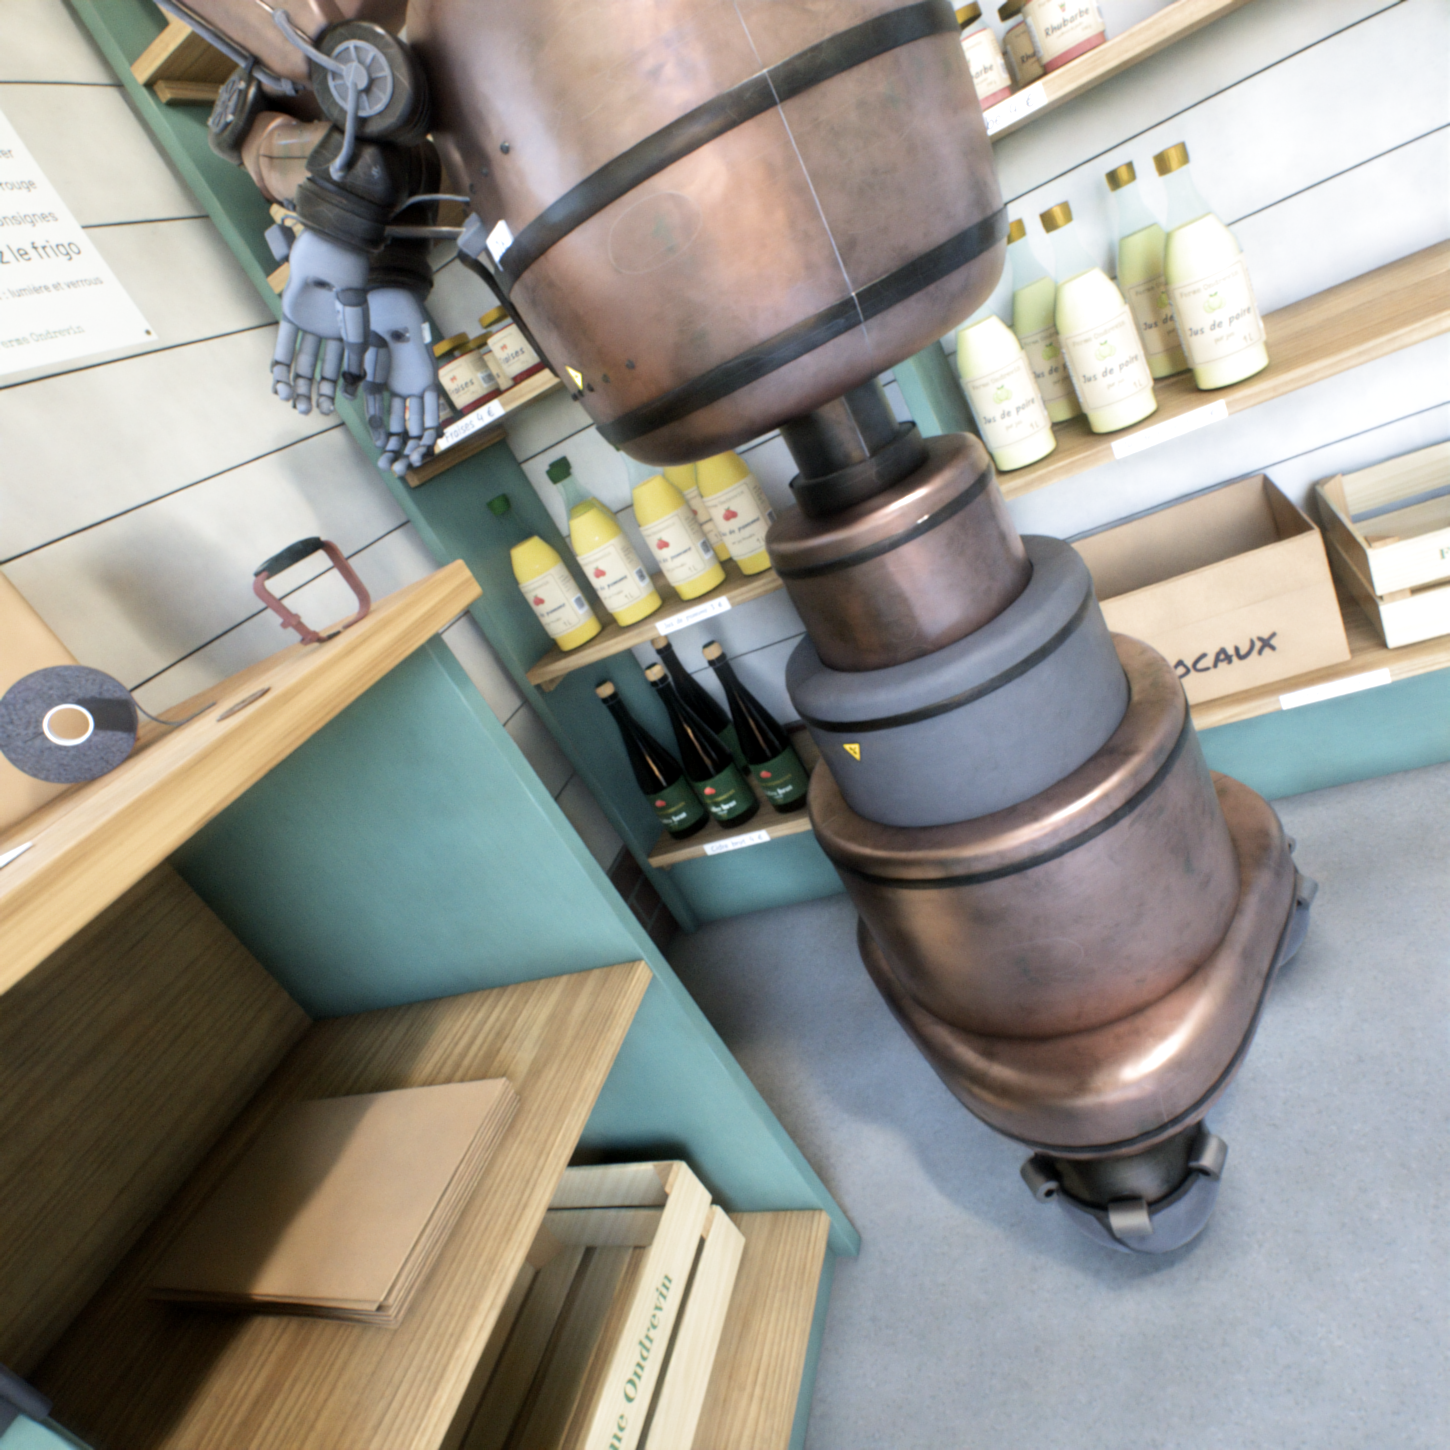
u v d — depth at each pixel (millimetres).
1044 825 732
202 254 1251
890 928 867
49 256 1051
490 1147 704
